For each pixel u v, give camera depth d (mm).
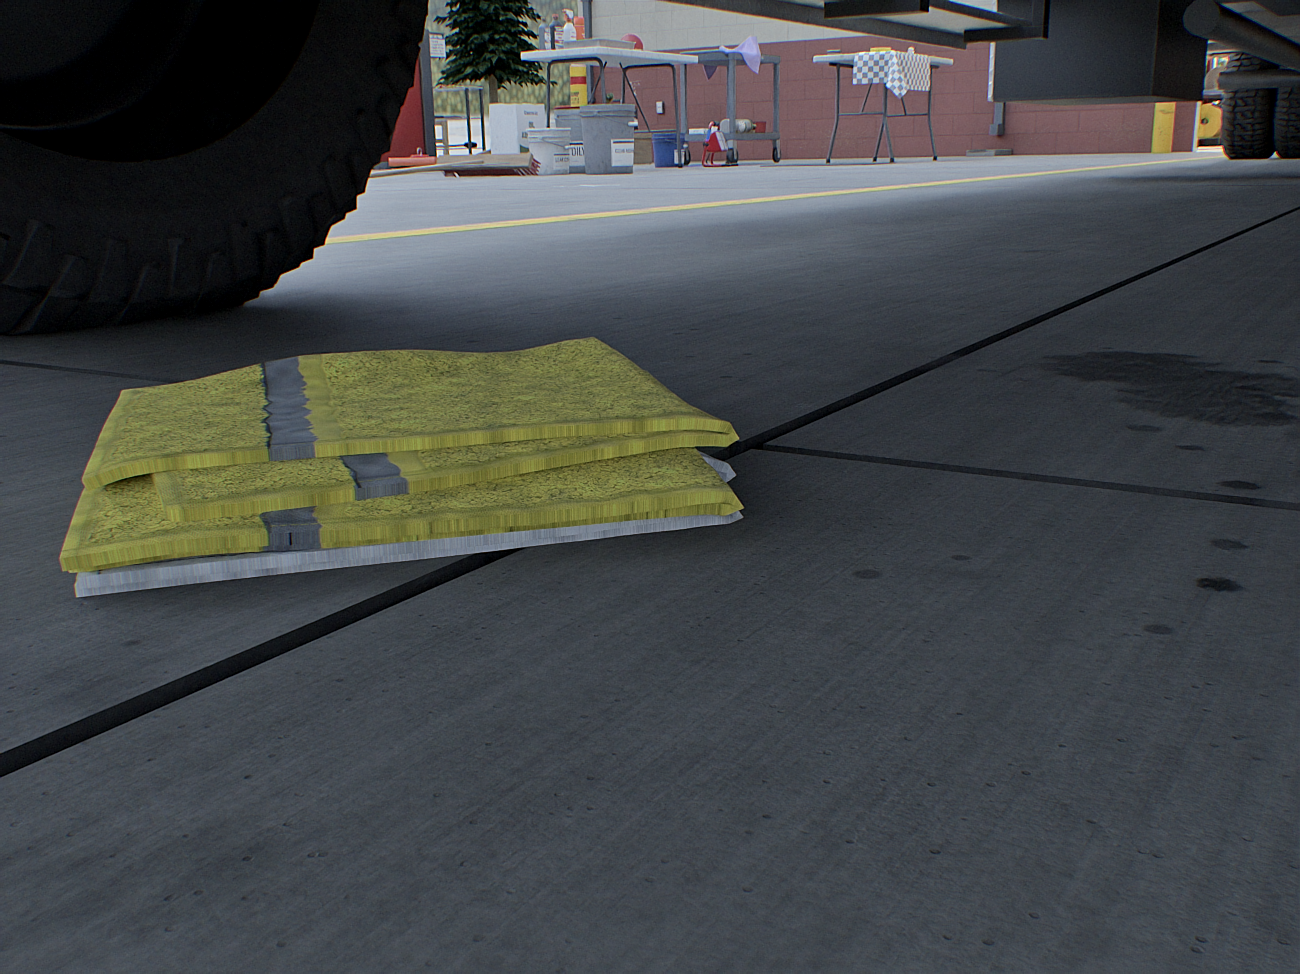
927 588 339
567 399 454
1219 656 290
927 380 639
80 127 1001
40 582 361
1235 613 316
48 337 875
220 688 285
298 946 191
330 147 1043
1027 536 382
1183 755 244
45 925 198
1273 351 702
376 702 276
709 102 14079
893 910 197
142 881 209
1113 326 811
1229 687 274
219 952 190
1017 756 245
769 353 735
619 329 849
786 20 2512
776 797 232
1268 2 2760
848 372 667
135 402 469
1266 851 211
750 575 353
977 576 348
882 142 13154
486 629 317
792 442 511
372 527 358
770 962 185
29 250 829
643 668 291
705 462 411
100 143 1103
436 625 321
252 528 353
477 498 379
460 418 426
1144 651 294
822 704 270
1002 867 208
